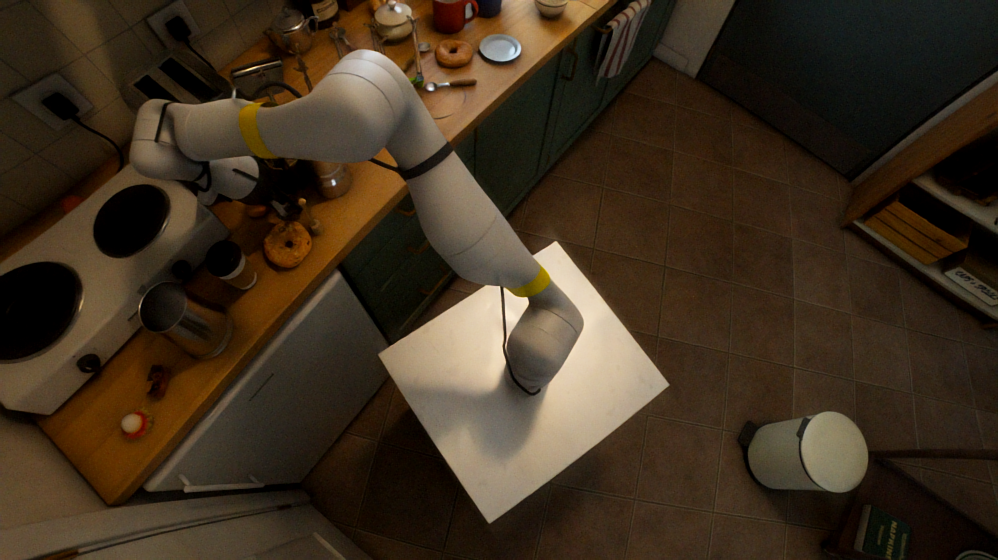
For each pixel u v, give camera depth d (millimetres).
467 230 538
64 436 697
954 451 1226
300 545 1143
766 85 2084
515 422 941
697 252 1934
